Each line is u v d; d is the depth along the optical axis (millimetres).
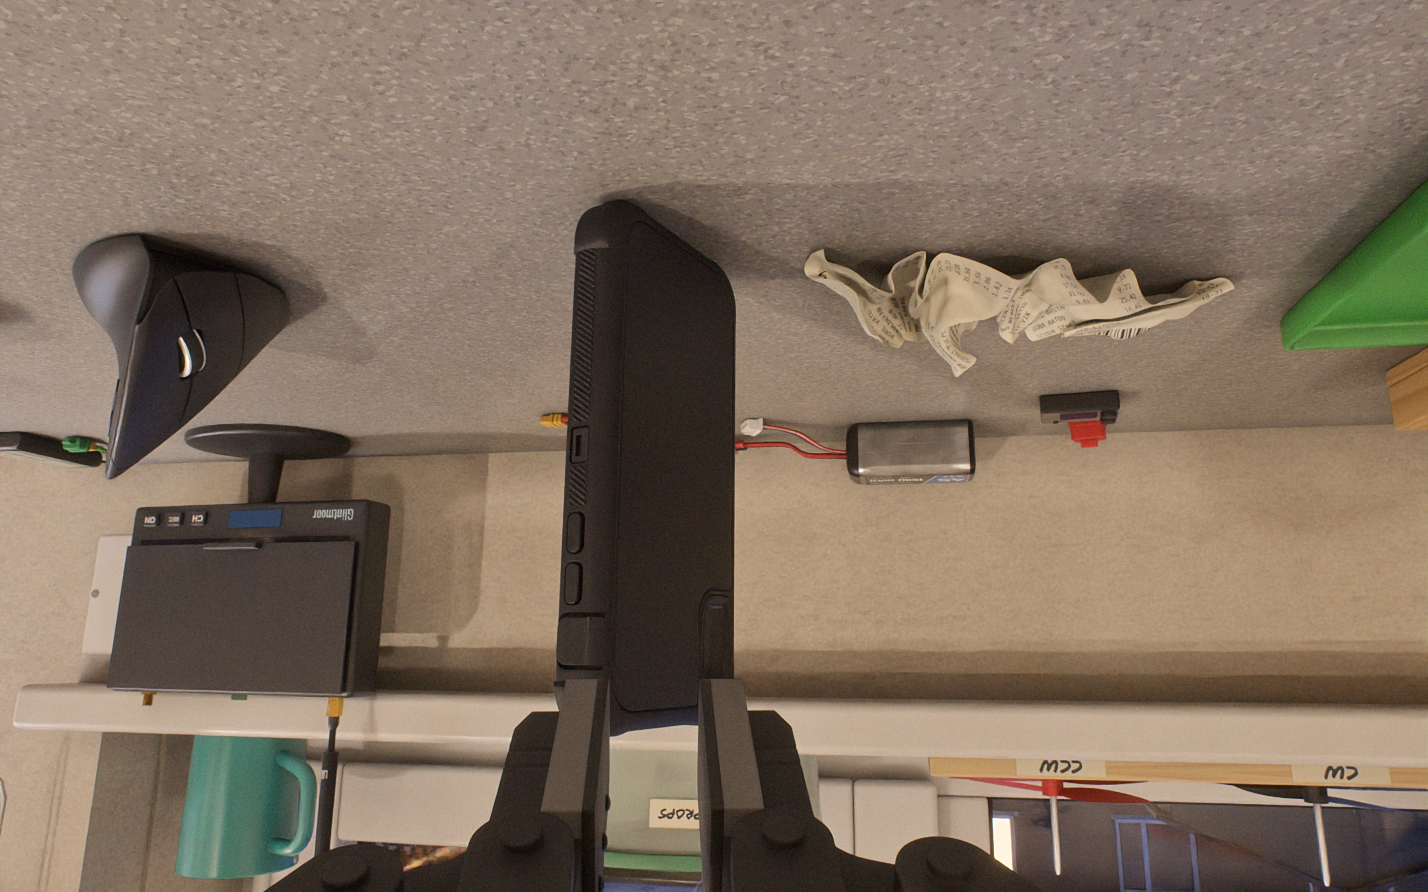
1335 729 501
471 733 587
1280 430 588
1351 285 326
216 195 295
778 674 610
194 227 317
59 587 724
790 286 367
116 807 699
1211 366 463
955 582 603
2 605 730
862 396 523
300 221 313
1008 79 232
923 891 105
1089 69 228
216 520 618
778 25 213
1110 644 578
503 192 293
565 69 230
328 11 209
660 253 303
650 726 274
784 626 616
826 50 222
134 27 214
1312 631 558
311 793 653
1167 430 596
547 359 461
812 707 554
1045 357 451
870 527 621
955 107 245
